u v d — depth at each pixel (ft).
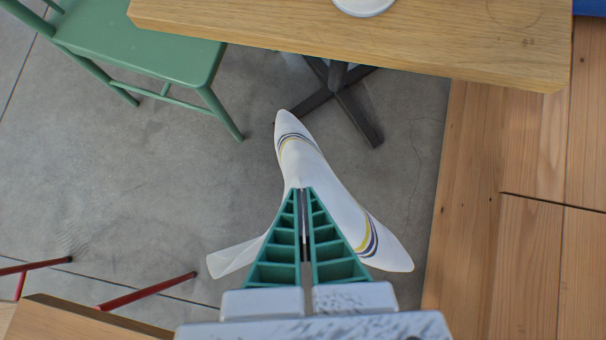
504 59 1.345
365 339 0.281
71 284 3.588
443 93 3.891
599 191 2.151
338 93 3.745
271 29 1.412
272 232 0.451
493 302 2.035
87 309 1.262
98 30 2.518
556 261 2.071
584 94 2.291
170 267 3.588
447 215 3.197
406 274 3.485
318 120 3.877
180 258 3.604
